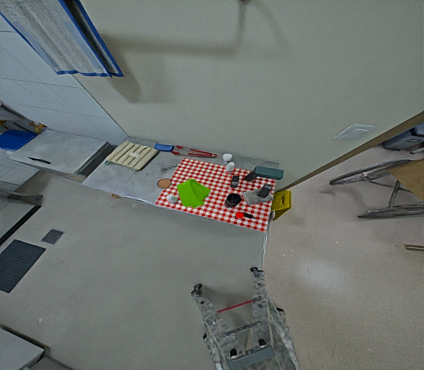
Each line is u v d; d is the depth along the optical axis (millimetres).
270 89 456
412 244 1320
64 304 1170
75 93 706
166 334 1063
